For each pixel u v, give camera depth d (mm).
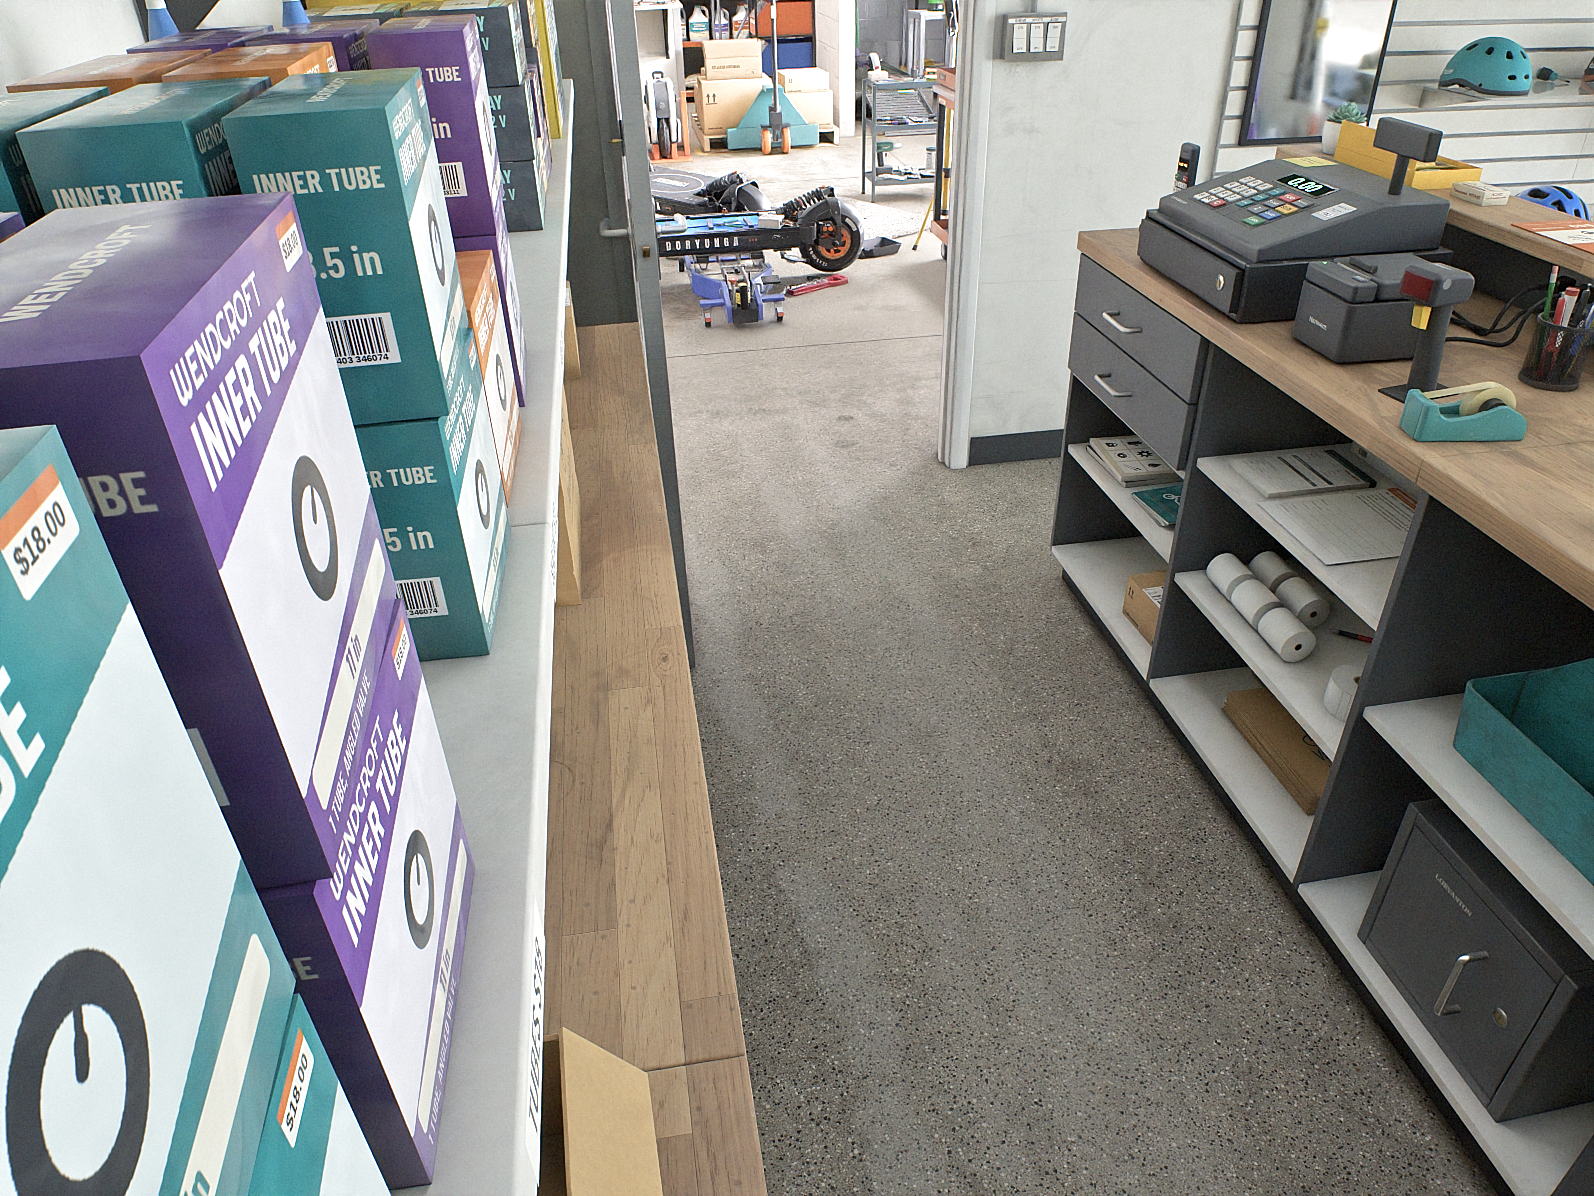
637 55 1866
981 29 2781
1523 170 3242
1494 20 2991
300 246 212
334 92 329
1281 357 1733
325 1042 204
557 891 853
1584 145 3231
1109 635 2641
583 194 2847
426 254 343
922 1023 1769
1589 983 1322
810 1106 1651
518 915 298
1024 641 2668
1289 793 2040
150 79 399
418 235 332
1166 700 2290
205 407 152
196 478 146
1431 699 1655
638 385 1743
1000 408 3402
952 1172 1558
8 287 160
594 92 2719
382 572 249
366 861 213
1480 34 2995
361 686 218
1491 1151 1452
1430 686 1646
